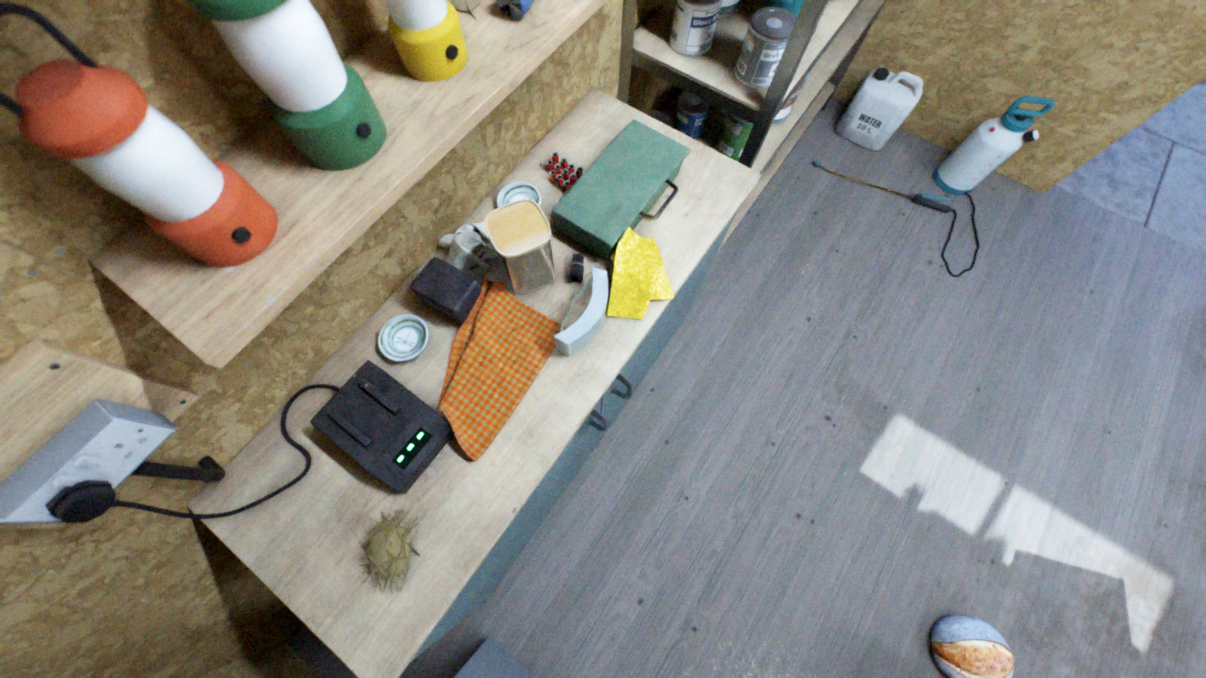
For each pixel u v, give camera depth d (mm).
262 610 1228
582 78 1082
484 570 958
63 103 319
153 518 748
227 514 734
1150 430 1689
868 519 1587
